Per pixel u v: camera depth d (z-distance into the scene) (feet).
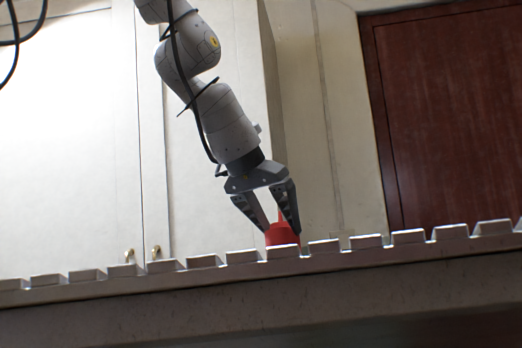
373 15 9.552
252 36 7.745
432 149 8.879
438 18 9.399
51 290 2.516
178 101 7.671
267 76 7.871
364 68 9.261
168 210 7.308
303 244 8.672
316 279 2.431
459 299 2.345
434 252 2.370
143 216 7.309
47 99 7.917
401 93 9.161
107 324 2.485
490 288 2.342
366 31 9.496
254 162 4.096
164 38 4.052
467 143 8.837
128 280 2.488
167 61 3.993
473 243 2.361
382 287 2.392
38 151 7.740
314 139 9.050
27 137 7.811
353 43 9.365
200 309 2.455
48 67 8.039
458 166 8.767
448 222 8.580
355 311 2.380
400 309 2.362
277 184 4.093
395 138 8.993
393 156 8.952
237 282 2.470
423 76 9.186
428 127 8.972
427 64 9.228
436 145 8.887
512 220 8.475
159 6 3.910
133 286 2.479
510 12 9.274
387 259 2.385
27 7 8.294
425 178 8.782
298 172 8.954
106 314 2.496
